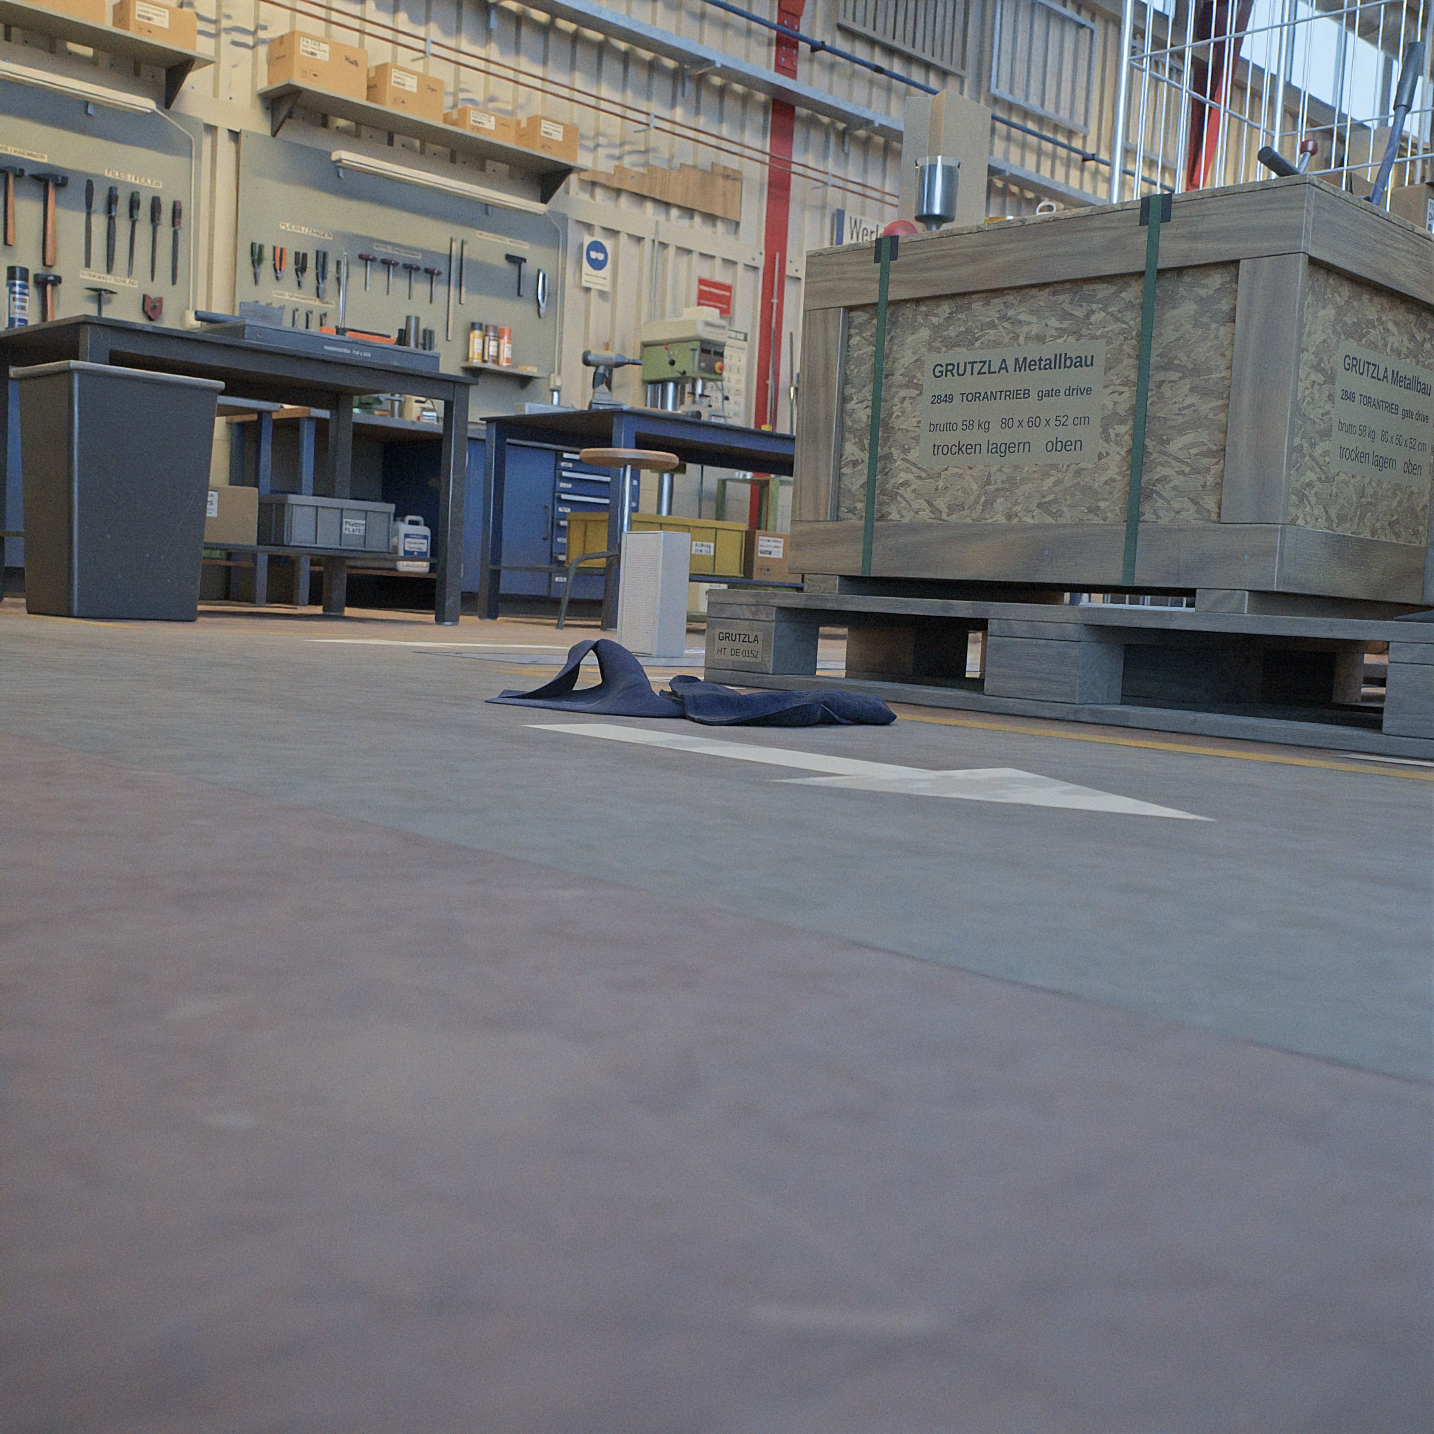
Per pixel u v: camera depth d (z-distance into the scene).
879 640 2.692
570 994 0.514
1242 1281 0.317
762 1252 0.318
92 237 7.228
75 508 3.886
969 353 2.297
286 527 5.177
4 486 5.004
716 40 9.751
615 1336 0.279
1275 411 1.955
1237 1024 0.522
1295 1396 0.271
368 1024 0.466
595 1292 0.296
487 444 6.319
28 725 1.264
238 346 4.734
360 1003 0.489
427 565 7.932
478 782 1.057
